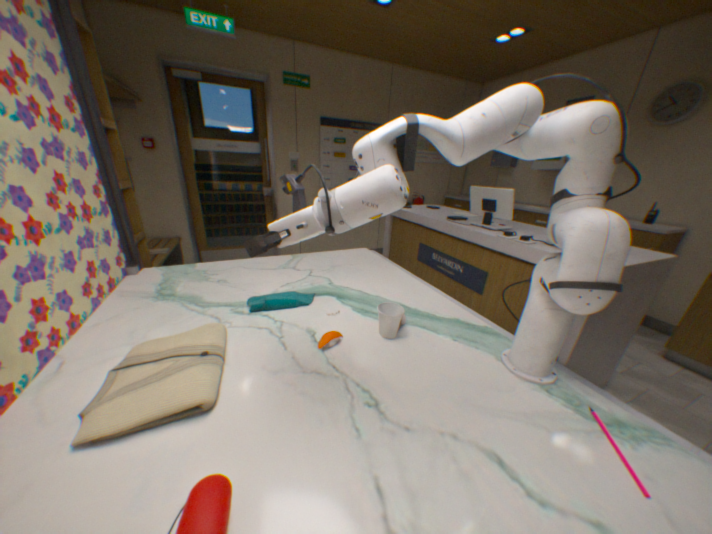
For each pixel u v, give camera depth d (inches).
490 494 15.72
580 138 16.87
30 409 19.54
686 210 81.48
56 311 25.83
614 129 16.31
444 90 135.58
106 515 13.97
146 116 94.64
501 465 17.33
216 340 25.33
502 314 60.18
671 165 83.36
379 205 15.69
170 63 92.57
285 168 119.42
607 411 21.74
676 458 18.25
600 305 18.46
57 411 19.50
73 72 33.27
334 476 16.27
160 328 29.68
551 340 22.98
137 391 19.90
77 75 33.73
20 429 18.09
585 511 15.11
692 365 71.95
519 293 55.80
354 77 116.76
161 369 22.13
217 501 13.61
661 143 84.84
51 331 24.85
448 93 137.05
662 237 77.57
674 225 84.12
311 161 122.73
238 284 41.33
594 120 16.14
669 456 18.36
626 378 67.91
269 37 100.06
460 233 67.66
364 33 96.02
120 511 14.15
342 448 17.92
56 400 20.37
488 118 16.68
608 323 48.30
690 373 70.74
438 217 78.81
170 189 105.42
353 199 15.88
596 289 17.75
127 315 31.82
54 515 13.85
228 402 20.95
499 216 63.54
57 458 16.47
